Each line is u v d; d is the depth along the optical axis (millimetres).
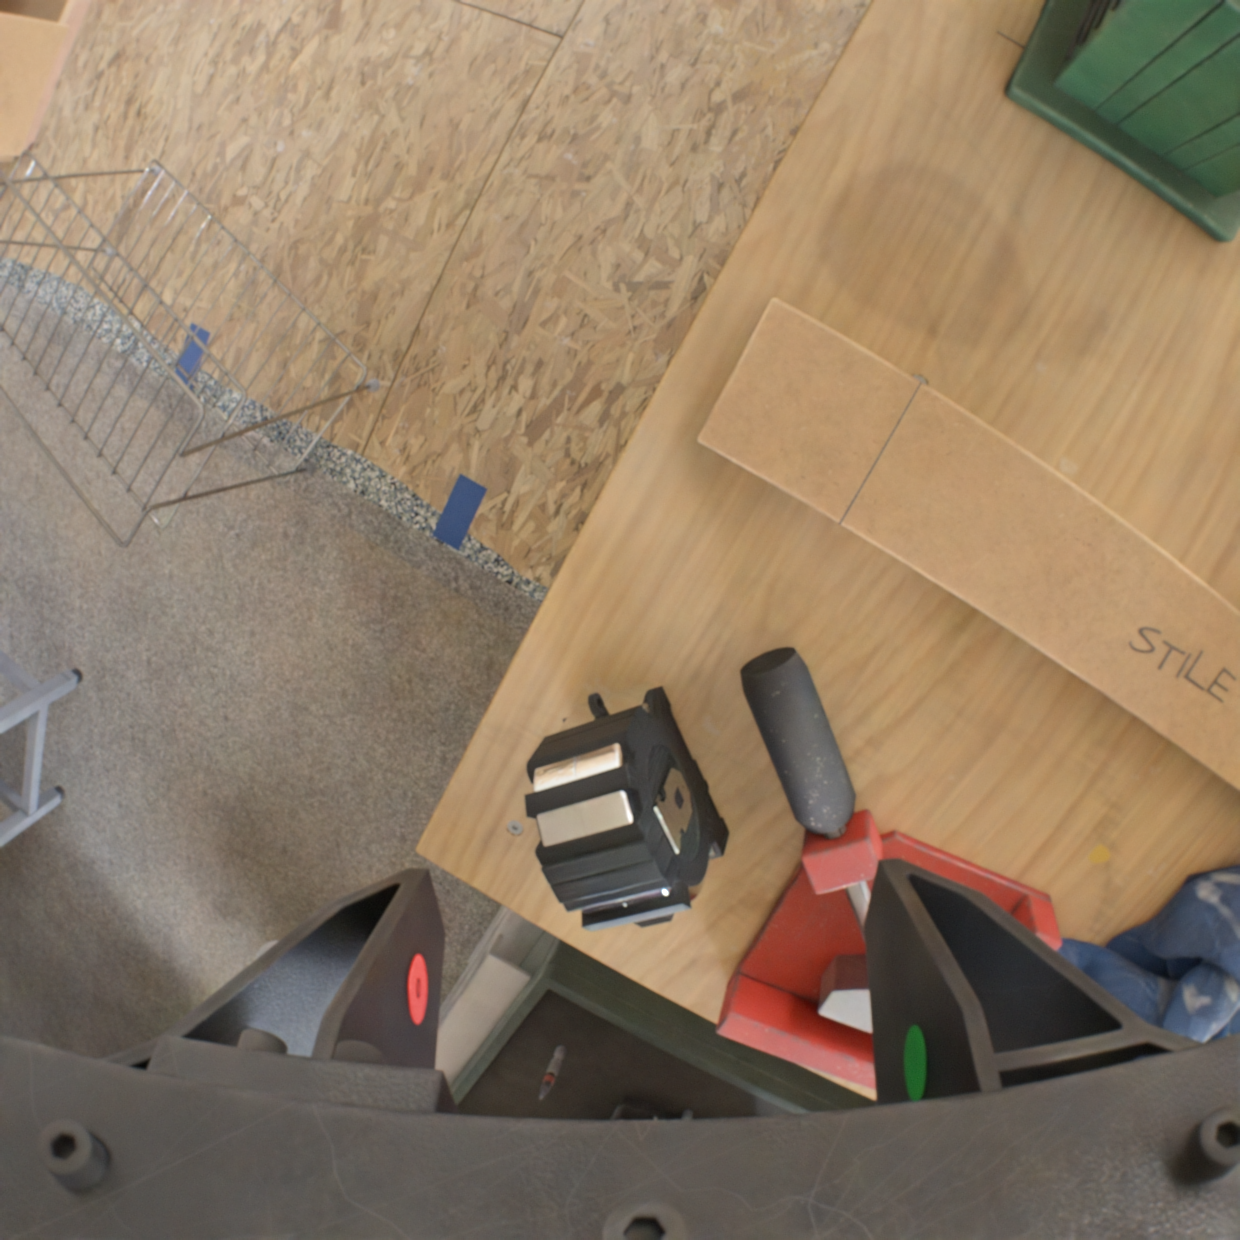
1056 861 384
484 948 759
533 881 463
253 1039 60
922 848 393
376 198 1215
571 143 1123
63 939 2063
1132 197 284
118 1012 2105
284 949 102
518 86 1109
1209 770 349
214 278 1321
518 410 1272
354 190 1218
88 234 1353
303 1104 52
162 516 1497
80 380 1455
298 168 1225
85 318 1409
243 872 1734
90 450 1498
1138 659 327
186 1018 93
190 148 1254
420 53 1121
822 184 319
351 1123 51
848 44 295
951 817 392
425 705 1474
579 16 1052
